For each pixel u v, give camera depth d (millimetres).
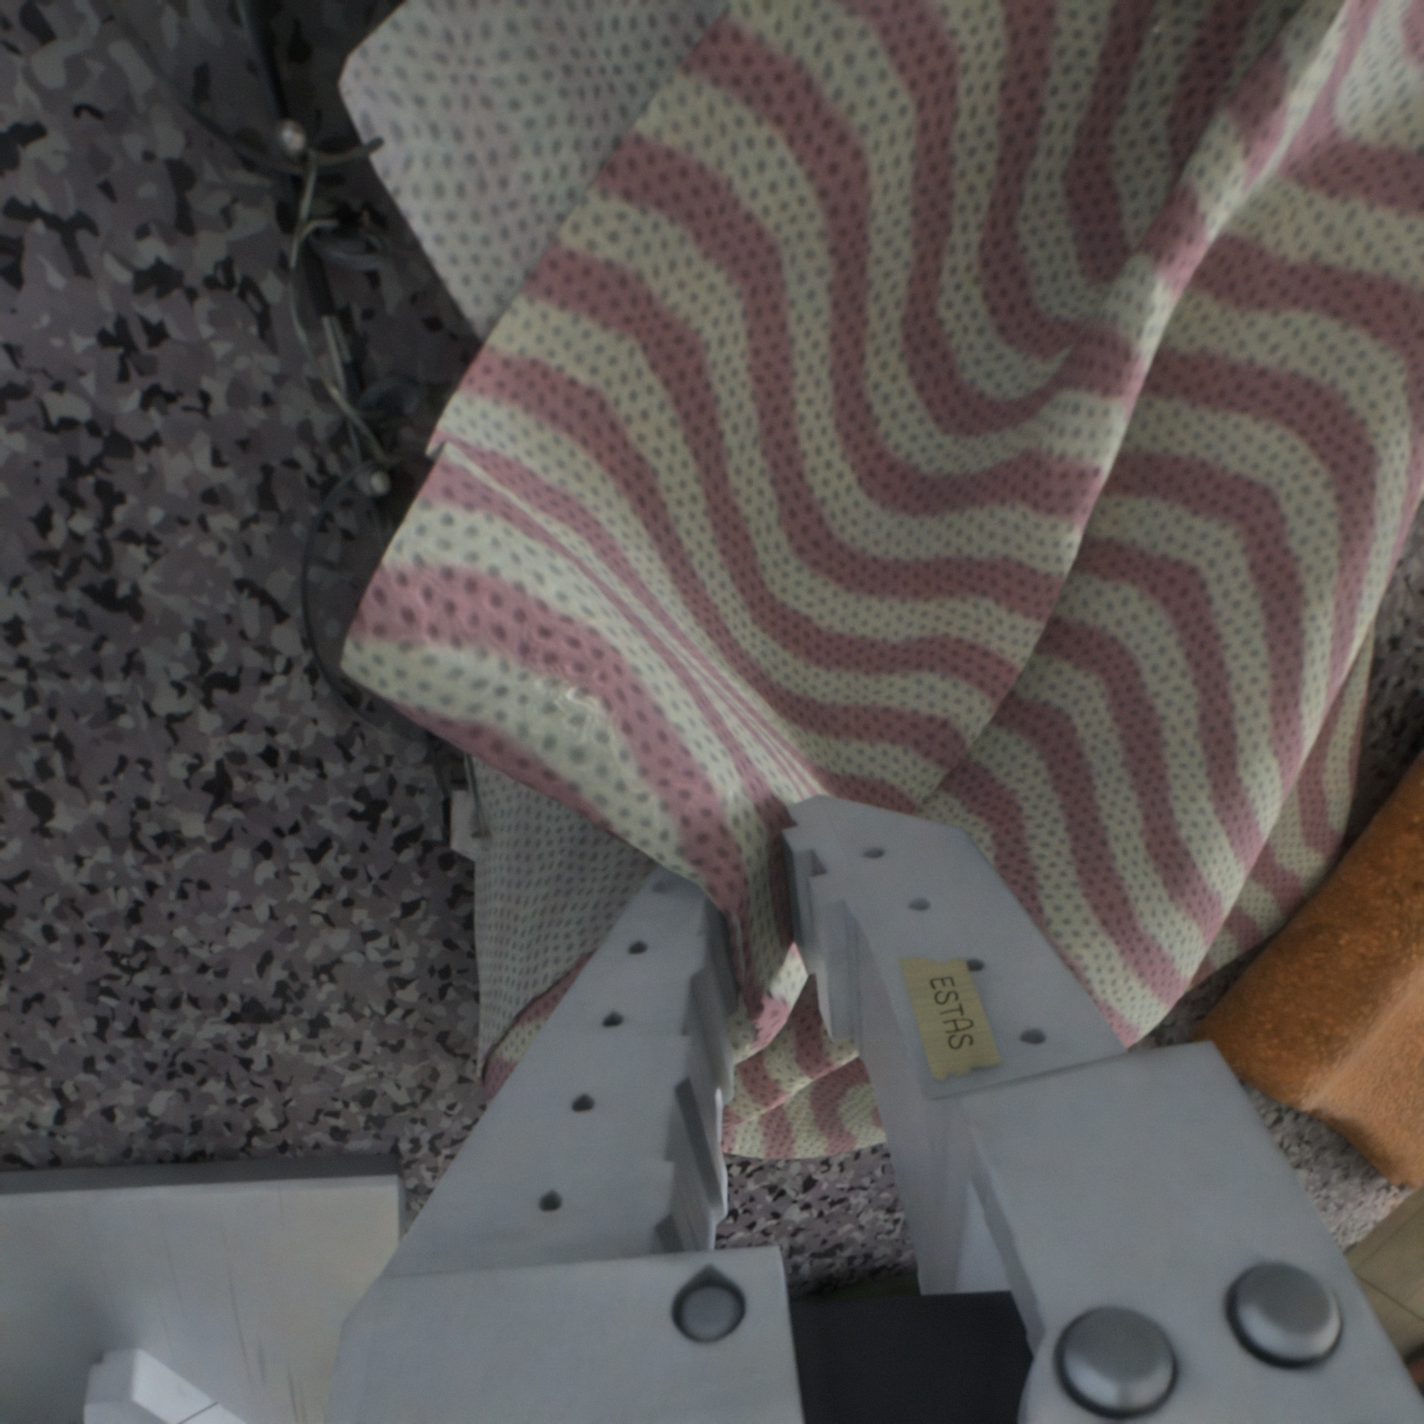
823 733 134
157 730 120
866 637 133
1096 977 138
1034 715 139
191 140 78
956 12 80
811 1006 149
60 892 131
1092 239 103
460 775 139
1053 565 115
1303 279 99
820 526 123
